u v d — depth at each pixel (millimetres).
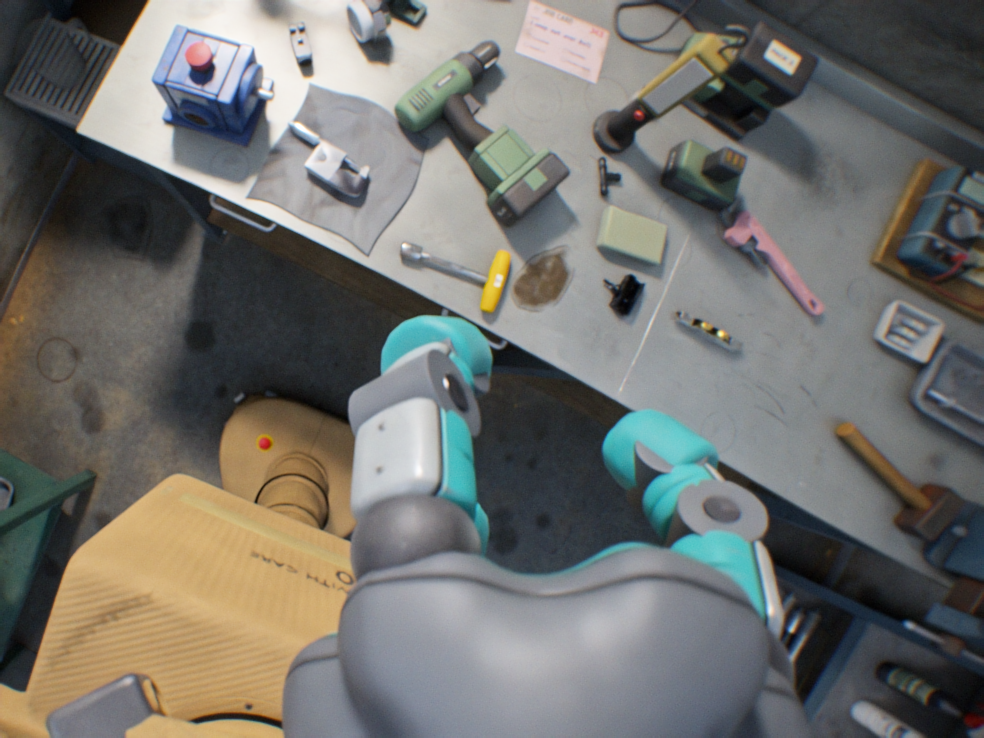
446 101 790
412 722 77
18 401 1789
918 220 804
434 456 106
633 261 850
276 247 1522
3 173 1419
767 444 863
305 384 1771
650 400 863
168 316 1765
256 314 1761
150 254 1754
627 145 817
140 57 842
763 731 80
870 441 860
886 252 825
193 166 852
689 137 835
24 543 1597
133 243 1753
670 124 834
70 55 1218
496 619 80
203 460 1790
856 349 851
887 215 836
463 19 830
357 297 1753
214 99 722
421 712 77
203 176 853
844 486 866
